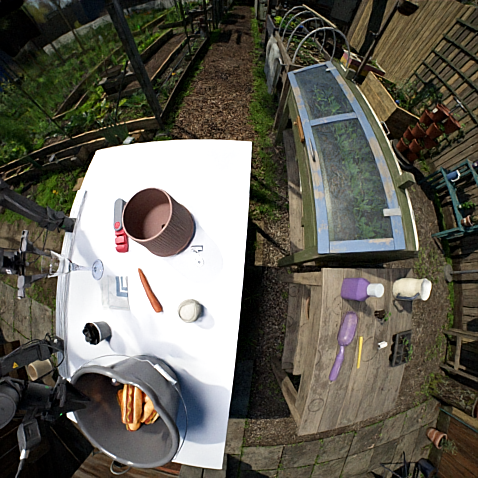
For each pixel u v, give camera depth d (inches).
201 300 20.77
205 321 20.17
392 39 55.13
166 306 20.59
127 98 71.24
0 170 68.71
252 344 47.21
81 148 60.44
